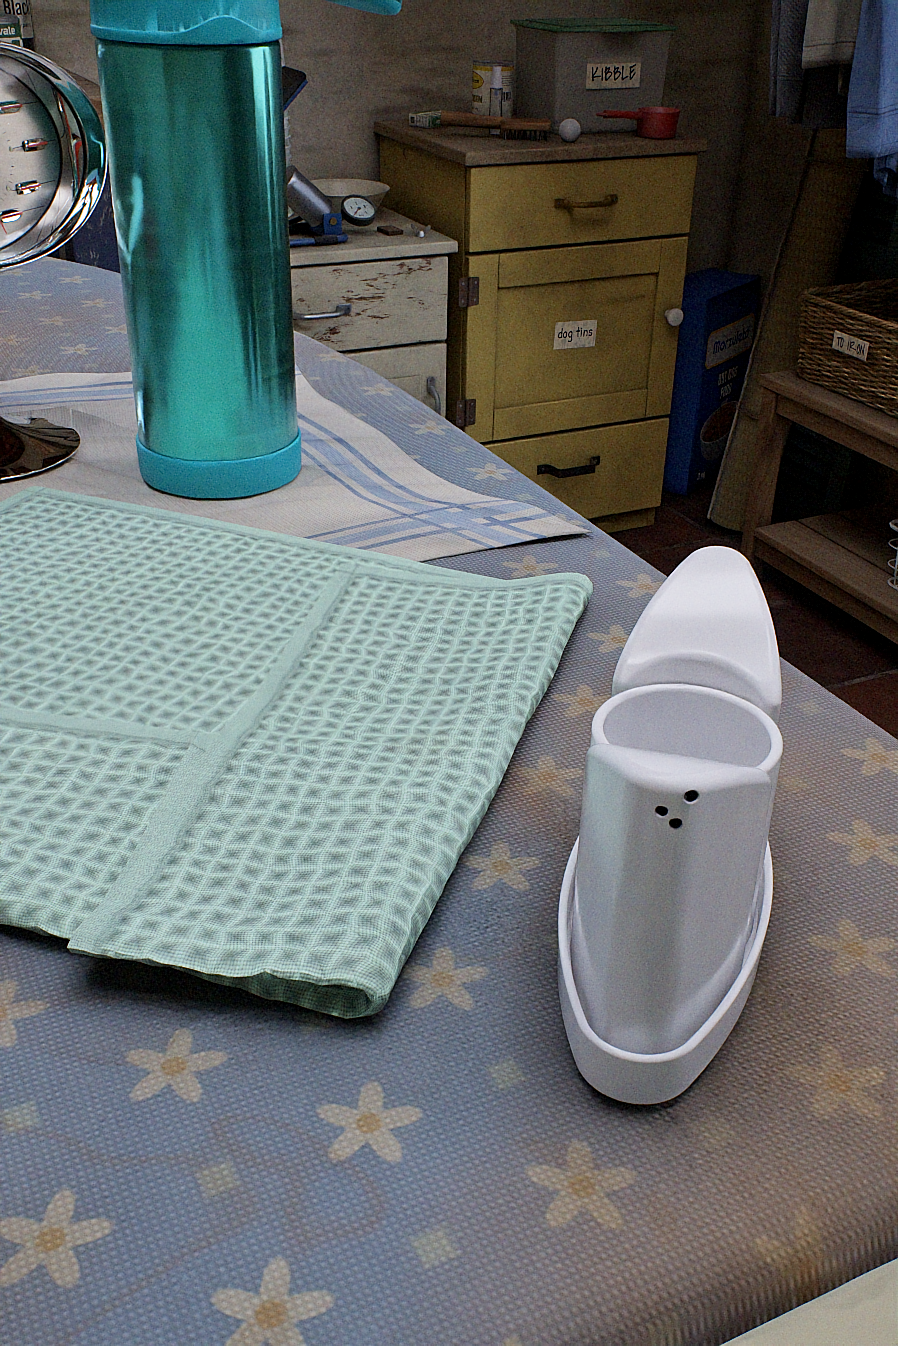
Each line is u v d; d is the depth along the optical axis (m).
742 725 0.328
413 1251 0.262
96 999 0.320
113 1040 0.308
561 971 0.311
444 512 0.578
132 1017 0.315
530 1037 0.312
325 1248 0.262
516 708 0.420
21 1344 0.244
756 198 2.917
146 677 0.449
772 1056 0.309
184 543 0.543
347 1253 0.261
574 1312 0.252
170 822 0.366
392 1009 0.319
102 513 0.567
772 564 2.494
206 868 0.349
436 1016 0.317
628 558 0.547
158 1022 0.314
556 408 2.541
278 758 0.394
